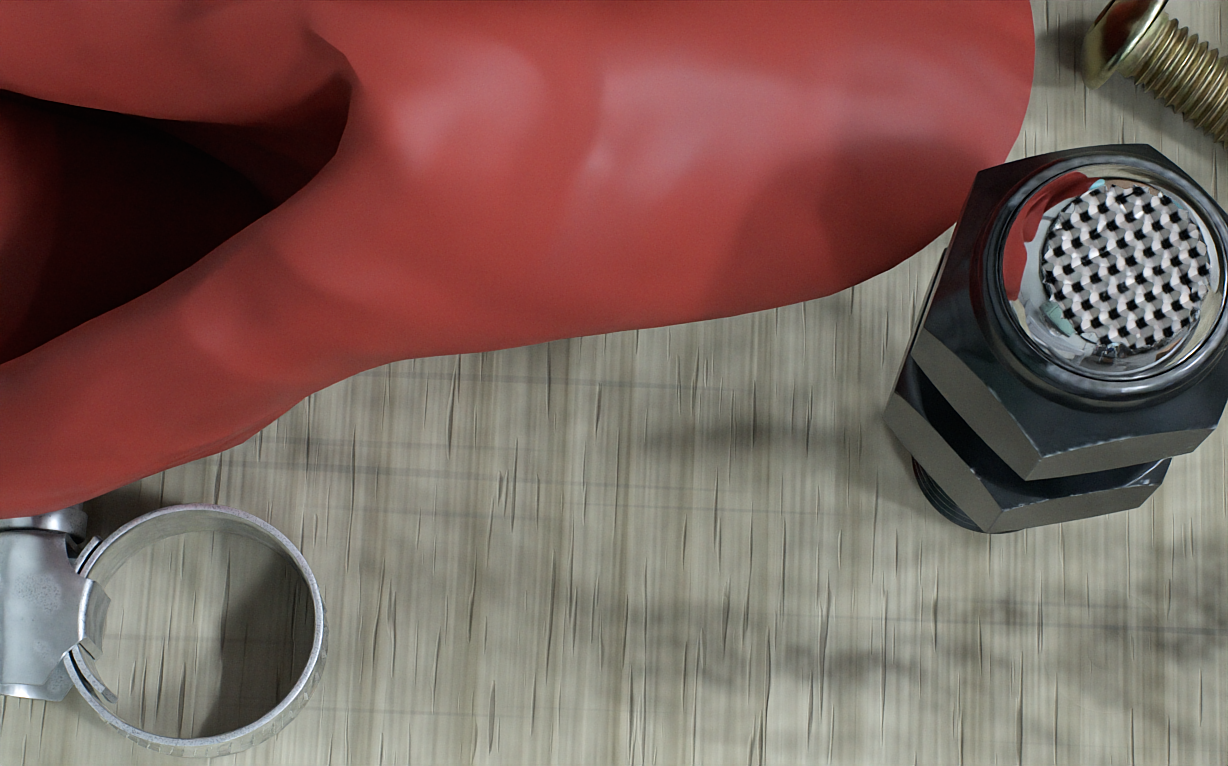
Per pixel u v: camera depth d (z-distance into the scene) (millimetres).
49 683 259
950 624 262
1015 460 214
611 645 262
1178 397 206
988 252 205
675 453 266
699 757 259
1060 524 265
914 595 263
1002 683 261
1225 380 207
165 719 259
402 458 266
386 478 265
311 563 263
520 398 268
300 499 265
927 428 229
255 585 263
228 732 249
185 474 265
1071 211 200
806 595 263
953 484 235
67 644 249
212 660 261
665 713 260
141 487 265
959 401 216
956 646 262
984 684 261
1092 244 200
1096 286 200
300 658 261
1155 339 200
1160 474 228
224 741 248
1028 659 262
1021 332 203
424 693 260
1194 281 200
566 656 261
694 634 262
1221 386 207
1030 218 202
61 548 251
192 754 253
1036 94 276
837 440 267
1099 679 261
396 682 260
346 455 266
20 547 251
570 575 263
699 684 261
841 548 264
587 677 261
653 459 266
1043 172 206
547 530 264
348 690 260
